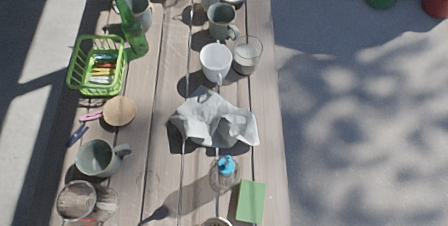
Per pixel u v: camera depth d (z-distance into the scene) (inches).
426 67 64.80
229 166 17.23
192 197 24.47
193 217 23.79
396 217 50.98
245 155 26.12
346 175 54.03
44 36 66.52
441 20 70.83
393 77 63.50
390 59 65.56
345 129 58.01
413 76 63.71
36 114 58.15
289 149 56.00
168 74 29.65
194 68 30.02
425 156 55.88
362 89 62.06
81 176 25.05
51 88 60.75
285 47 66.48
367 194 52.60
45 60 63.71
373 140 57.11
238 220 23.75
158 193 24.56
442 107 60.53
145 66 30.01
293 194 52.37
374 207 51.64
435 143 57.07
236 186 24.93
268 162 25.88
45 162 25.52
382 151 56.16
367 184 53.38
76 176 25.04
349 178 53.79
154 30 32.06
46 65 63.16
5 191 51.64
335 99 60.90
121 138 26.60
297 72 63.62
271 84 29.36
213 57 28.66
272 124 27.47
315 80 62.82
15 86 60.79
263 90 29.04
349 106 60.25
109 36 28.07
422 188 53.24
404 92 61.92
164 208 24.05
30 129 56.76
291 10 71.35
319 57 65.45
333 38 67.85
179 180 25.10
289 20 69.96
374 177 53.96
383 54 66.12
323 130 57.83
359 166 54.81
